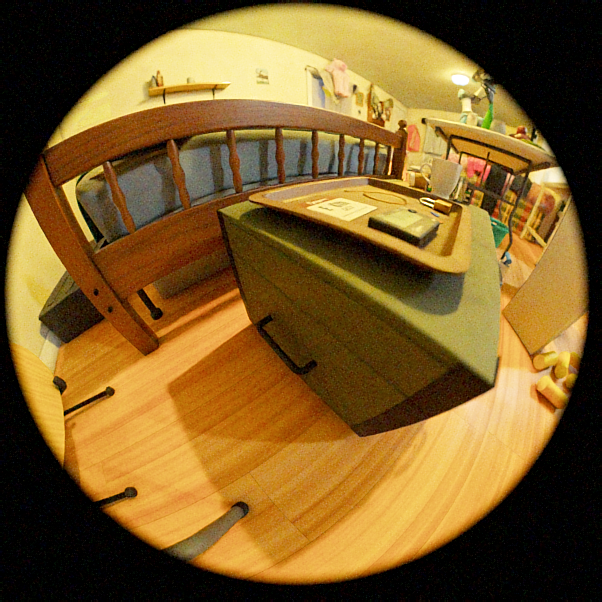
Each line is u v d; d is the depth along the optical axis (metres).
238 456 0.275
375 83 2.136
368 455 0.268
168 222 0.343
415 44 0.692
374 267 0.146
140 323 0.409
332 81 1.712
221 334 0.509
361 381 0.182
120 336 0.487
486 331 0.089
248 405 0.361
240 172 0.437
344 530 0.156
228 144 0.334
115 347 0.450
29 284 0.301
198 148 0.323
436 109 2.566
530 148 0.261
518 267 0.758
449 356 0.084
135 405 0.324
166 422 0.309
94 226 0.293
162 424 0.303
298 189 0.297
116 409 0.301
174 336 0.500
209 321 0.546
